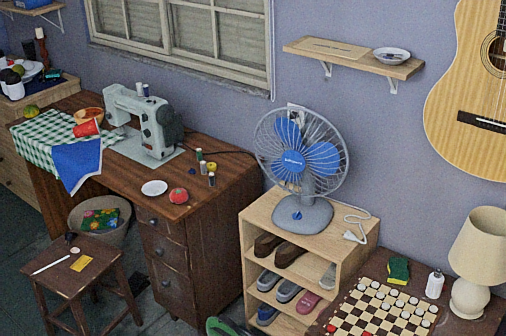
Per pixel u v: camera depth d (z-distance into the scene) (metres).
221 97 2.078
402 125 1.585
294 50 1.554
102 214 2.780
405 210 1.726
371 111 1.638
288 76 1.799
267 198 1.941
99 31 2.557
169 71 2.222
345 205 1.881
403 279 1.643
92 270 1.920
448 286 1.635
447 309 1.550
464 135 1.259
